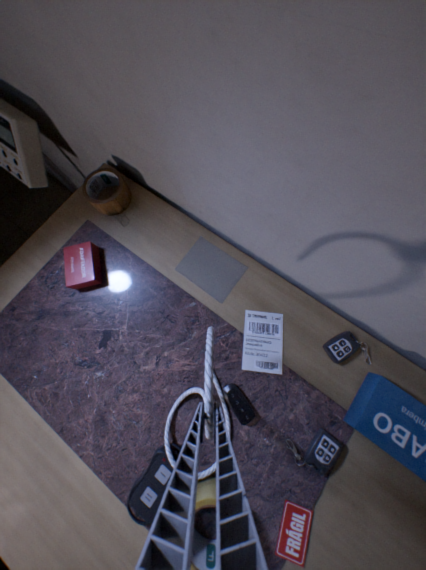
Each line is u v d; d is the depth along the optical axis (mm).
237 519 94
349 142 154
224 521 93
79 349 393
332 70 127
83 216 468
